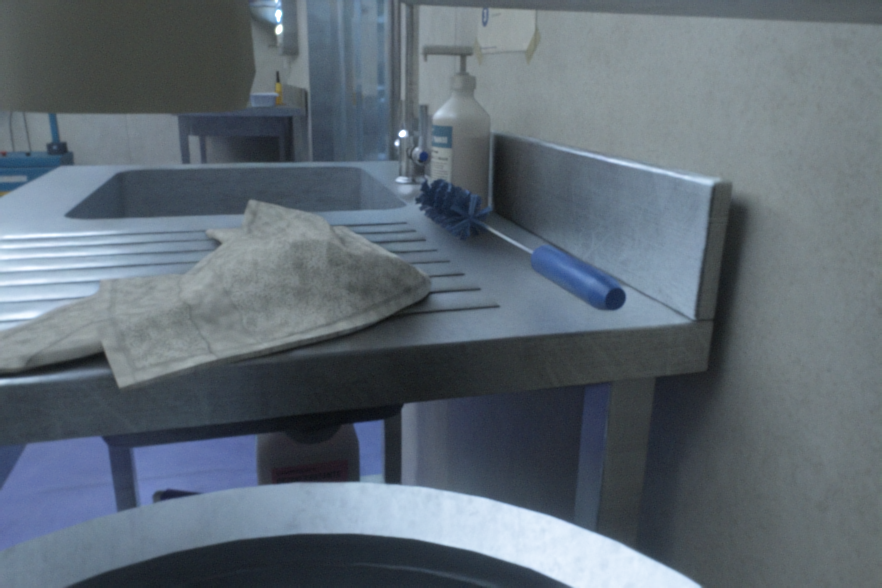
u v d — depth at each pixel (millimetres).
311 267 469
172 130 5111
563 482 806
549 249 538
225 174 1264
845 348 406
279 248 474
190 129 4190
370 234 749
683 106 541
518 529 182
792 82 432
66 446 2064
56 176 1128
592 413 549
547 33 769
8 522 1713
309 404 432
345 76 3375
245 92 57
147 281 510
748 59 468
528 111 835
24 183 4424
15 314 482
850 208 397
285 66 4658
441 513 189
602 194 606
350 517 190
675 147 554
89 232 738
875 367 387
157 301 475
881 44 371
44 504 1786
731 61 485
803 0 240
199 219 813
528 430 902
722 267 508
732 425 509
